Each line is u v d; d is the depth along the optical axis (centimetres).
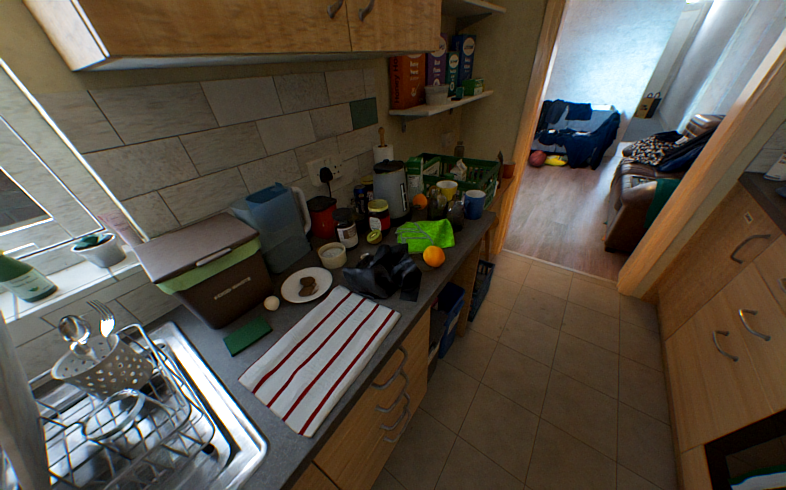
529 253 222.8
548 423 119.2
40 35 42.0
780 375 72.4
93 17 28.4
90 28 29.1
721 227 123.3
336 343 57.4
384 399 73.6
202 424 46.5
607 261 207.7
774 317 80.6
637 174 236.6
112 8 29.2
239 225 62.7
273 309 66.3
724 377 89.8
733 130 114.8
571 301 176.7
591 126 386.8
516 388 132.7
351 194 114.0
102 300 58.1
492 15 137.5
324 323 62.3
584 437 113.9
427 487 104.0
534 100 150.4
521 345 152.3
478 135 180.8
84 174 59.7
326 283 72.7
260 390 49.8
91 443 45.2
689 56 547.8
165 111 56.5
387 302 67.1
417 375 96.0
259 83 69.8
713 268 117.5
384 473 108.5
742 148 114.5
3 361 30.3
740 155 117.0
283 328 62.5
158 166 58.5
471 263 122.4
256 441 43.1
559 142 370.5
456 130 182.4
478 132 179.7
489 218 99.0
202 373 54.0
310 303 68.7
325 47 51.5
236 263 59.2
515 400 128.1
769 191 101.6
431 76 122.0
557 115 403.0
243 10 38.9
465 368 143.2
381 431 81.5
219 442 44.0
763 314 84.7
